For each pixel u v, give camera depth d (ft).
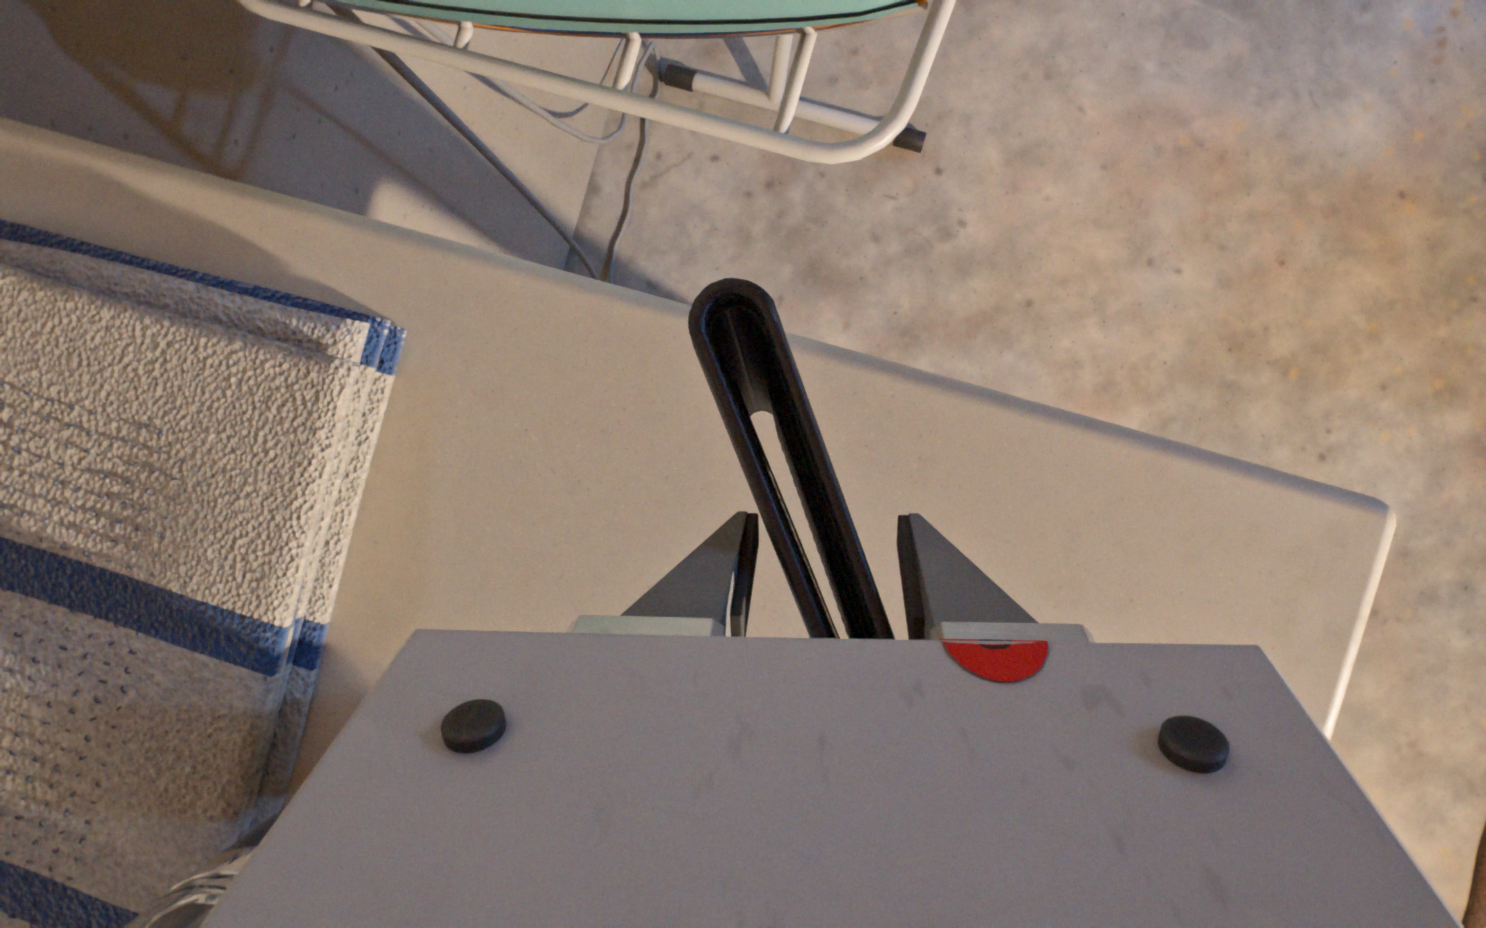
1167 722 0.262
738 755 0.262
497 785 0.253
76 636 0.938
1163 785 0.247
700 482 0.978
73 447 0.935
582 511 0.983
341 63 1.973
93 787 0.935
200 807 0.927
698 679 0.295
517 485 0.985
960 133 3.879
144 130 1.501
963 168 3.881
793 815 0.241
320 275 0.989
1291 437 3.848
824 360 0.972
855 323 3.908
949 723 0.273
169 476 0.927
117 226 0.997
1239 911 0.210
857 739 0.267
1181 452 0.962
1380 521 0.952
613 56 3.781
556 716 0.279
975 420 0.966
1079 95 3.858
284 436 0.918
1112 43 3.849
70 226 0.998
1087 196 3.864
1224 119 3.837
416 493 0.989
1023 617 0.394
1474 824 3.845
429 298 0.985
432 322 0.985
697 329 0.481
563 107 3.382
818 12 0.991
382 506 0.991
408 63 2.240
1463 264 3.810
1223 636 0.960
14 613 0.940
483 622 0.989
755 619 0.978
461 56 1.042
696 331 0.481
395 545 0.991
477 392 0.985
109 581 0.935
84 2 1.327
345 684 0.995
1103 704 0.278
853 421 0.971
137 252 0.996
